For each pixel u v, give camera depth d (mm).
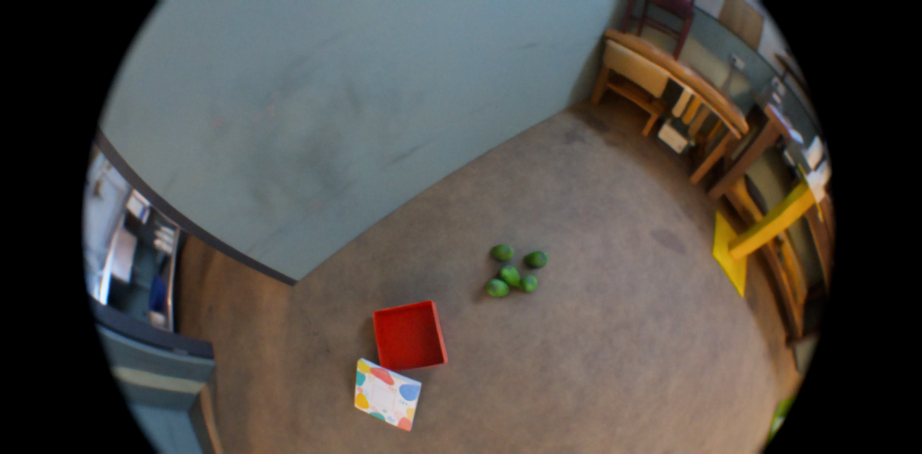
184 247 1031
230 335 693
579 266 796
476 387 622
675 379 489
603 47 999
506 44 657
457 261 849
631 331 642
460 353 684
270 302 793
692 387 435
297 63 333
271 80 316
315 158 556
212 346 640
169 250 750
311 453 455
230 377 573
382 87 539
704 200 887
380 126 636
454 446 515
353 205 797
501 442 512
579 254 820
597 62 1103
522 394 595
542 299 752
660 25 695
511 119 1047
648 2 611
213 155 304
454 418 570
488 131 1007
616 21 830
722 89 600
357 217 856
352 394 613
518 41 671
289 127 434
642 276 739
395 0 349
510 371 640
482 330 718
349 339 719
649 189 951
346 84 463
